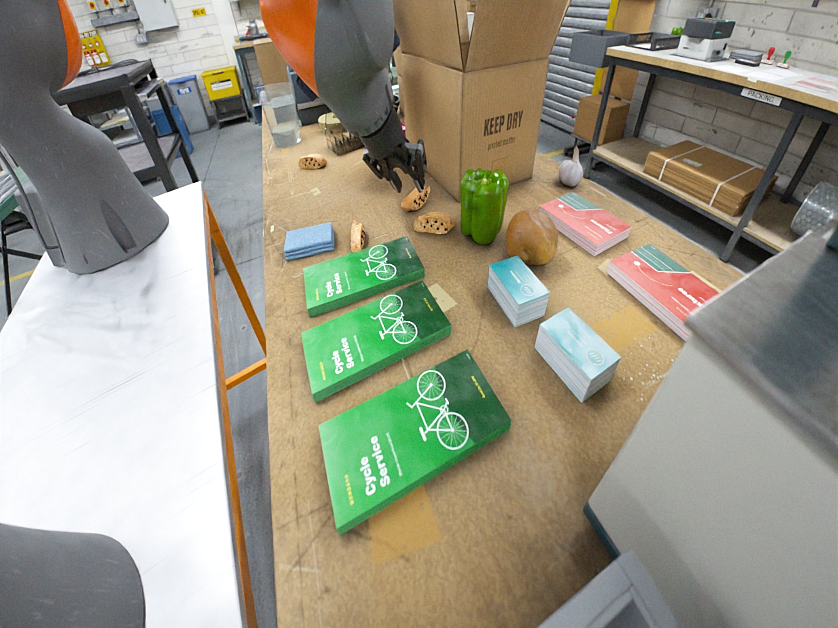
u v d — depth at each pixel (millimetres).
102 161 622
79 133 581
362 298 507
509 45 562
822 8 1604
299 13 338
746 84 1584
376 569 270
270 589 995
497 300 483
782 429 123
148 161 1790
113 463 364
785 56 1715
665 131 2656
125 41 4113
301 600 258
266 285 548
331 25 343
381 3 348
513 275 463
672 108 2555
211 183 3324
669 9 2381
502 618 243
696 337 150
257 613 954
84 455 372
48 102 530
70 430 397
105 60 4081
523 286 446
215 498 333
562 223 591
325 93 413
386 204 718
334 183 815
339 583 265
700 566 173
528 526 284
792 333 136
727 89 1692
